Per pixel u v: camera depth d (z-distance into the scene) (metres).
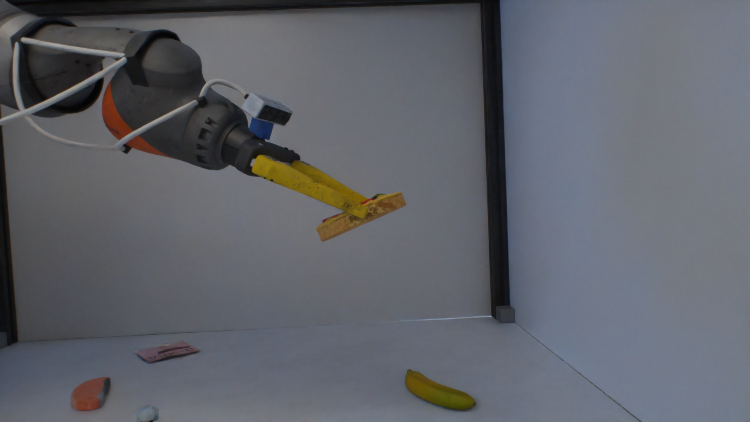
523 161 1.228
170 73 0.691
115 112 0.720
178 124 0.704
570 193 0.976
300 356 1.148
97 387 0.959
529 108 1.172
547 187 1.088
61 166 1.365
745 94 0.539
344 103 1.386
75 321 1.383
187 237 1.385
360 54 1.382
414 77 1.390
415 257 1.410
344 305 1.409
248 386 0.982
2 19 0.728
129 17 1.356
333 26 1.377
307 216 1.395
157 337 1.361
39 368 1.147
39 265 1.374
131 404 0.921
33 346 1.328
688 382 0.654
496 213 1.373
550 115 1.054
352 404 0.878
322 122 1.386
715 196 0.590
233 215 1.387
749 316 0.548
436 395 0.849
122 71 0.704
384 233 1.405
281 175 0.652
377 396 0.907
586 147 0.902
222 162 0.733
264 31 1.371
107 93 0.729
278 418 0.836
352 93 1.386
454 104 1.397
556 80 1.016
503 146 1.367
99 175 1.370
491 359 1.072
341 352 1.164
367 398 0.900
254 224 1.390
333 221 0.679
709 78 0.591
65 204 1.370
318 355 1.150
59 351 1.272
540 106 1.105
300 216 1.394
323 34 1.377
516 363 1.041
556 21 1.003
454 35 1.390
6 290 1.342
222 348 1.236
